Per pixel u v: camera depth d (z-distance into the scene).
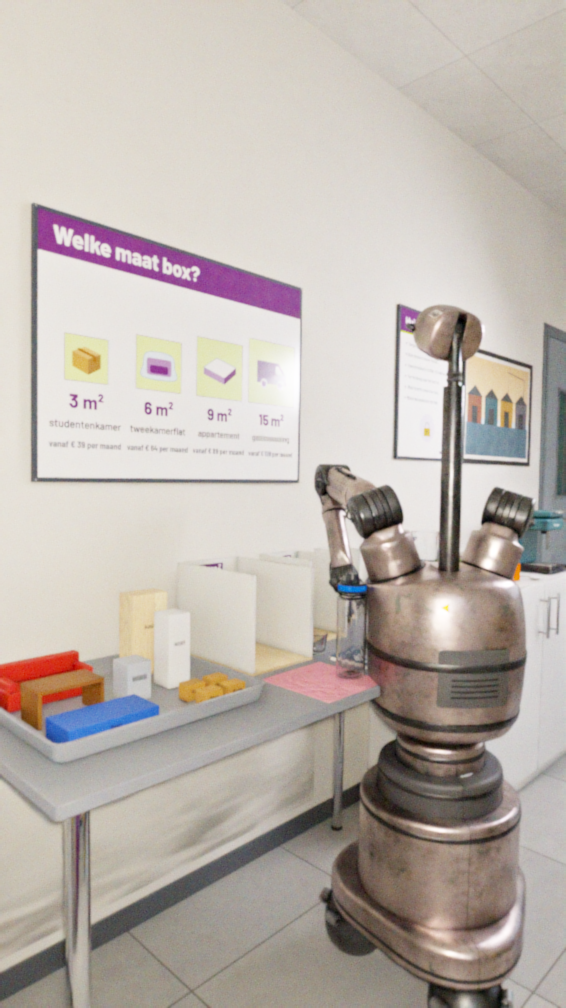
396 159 2.504
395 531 1.533
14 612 1.506
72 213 1.563
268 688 1.484
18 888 1.540
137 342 1.693
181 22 1.761
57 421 1.545
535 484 3.570
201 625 1.700
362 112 2.342
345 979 1.603
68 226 1.541
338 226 2.274
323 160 2.202
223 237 1.904
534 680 2.549
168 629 1.448
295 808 2.251
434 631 1.400
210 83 1.842
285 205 2.082
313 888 1.963
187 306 1.803
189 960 1.659
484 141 2.863
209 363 1.869
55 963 1.609
